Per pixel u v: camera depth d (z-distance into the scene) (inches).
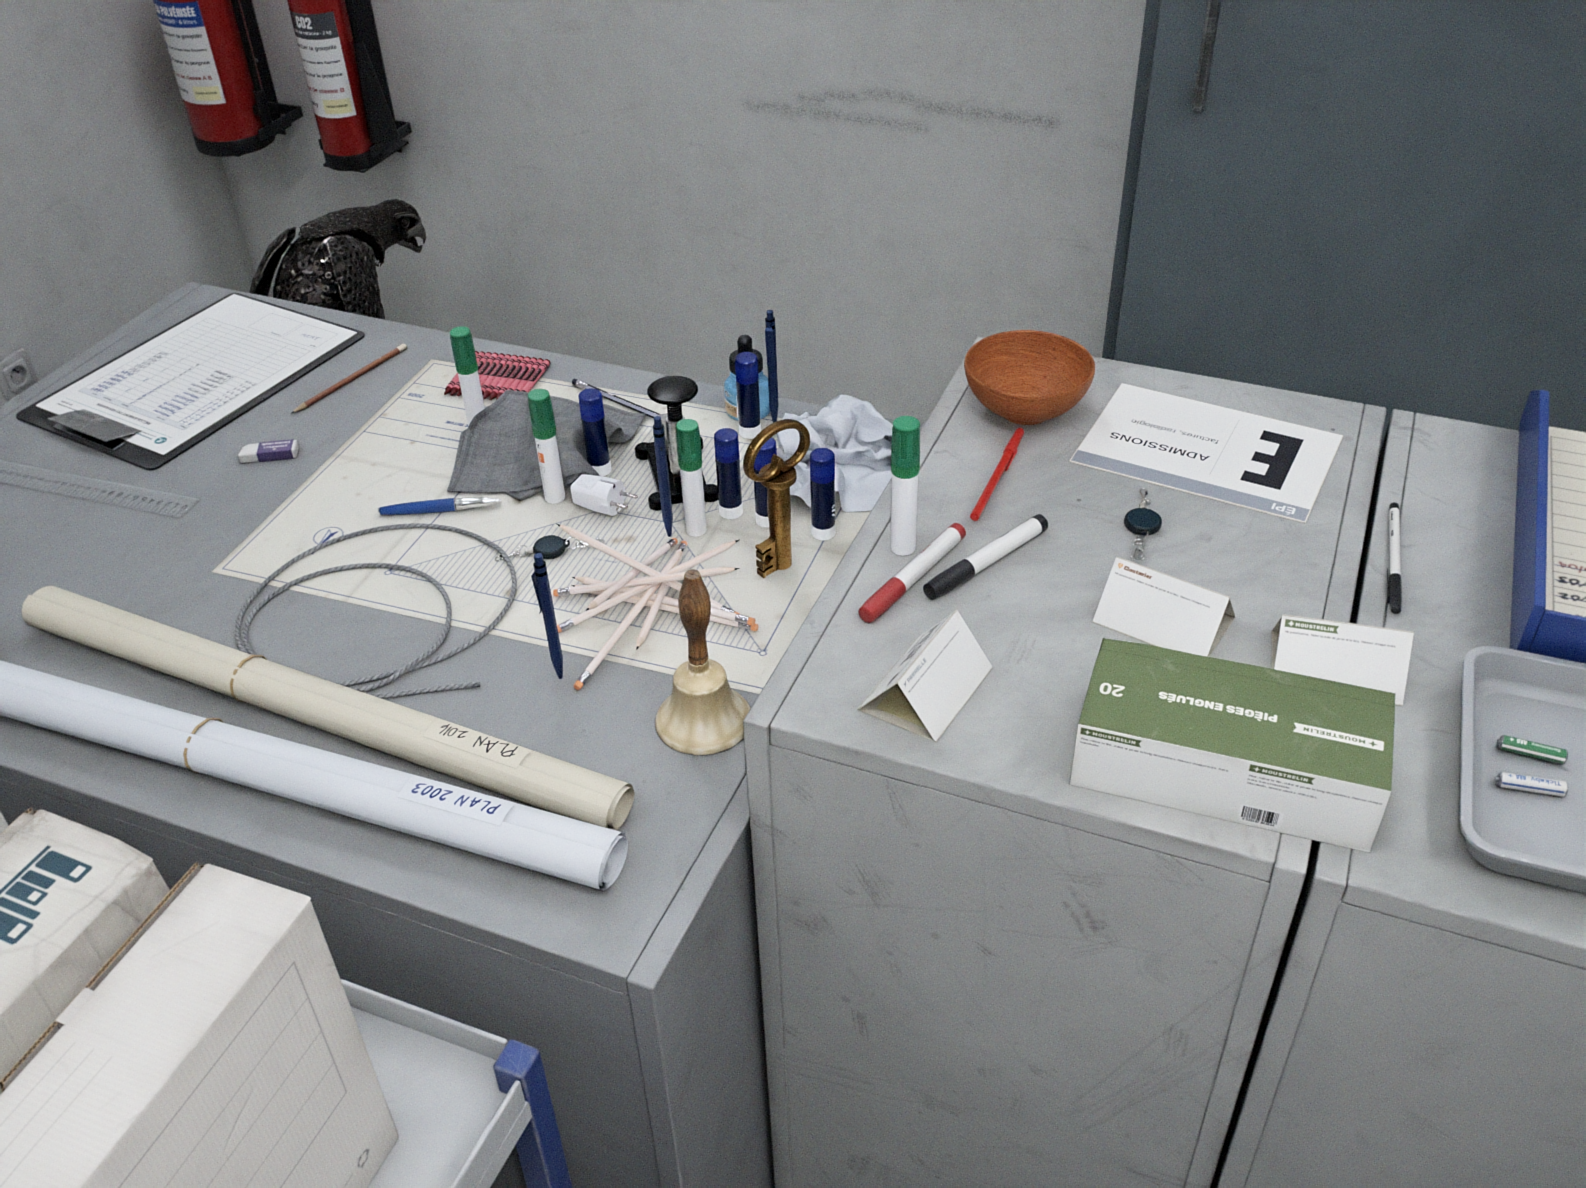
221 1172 31.41
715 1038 47.06
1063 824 39.42
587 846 42.30
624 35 106.74
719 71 105.57
